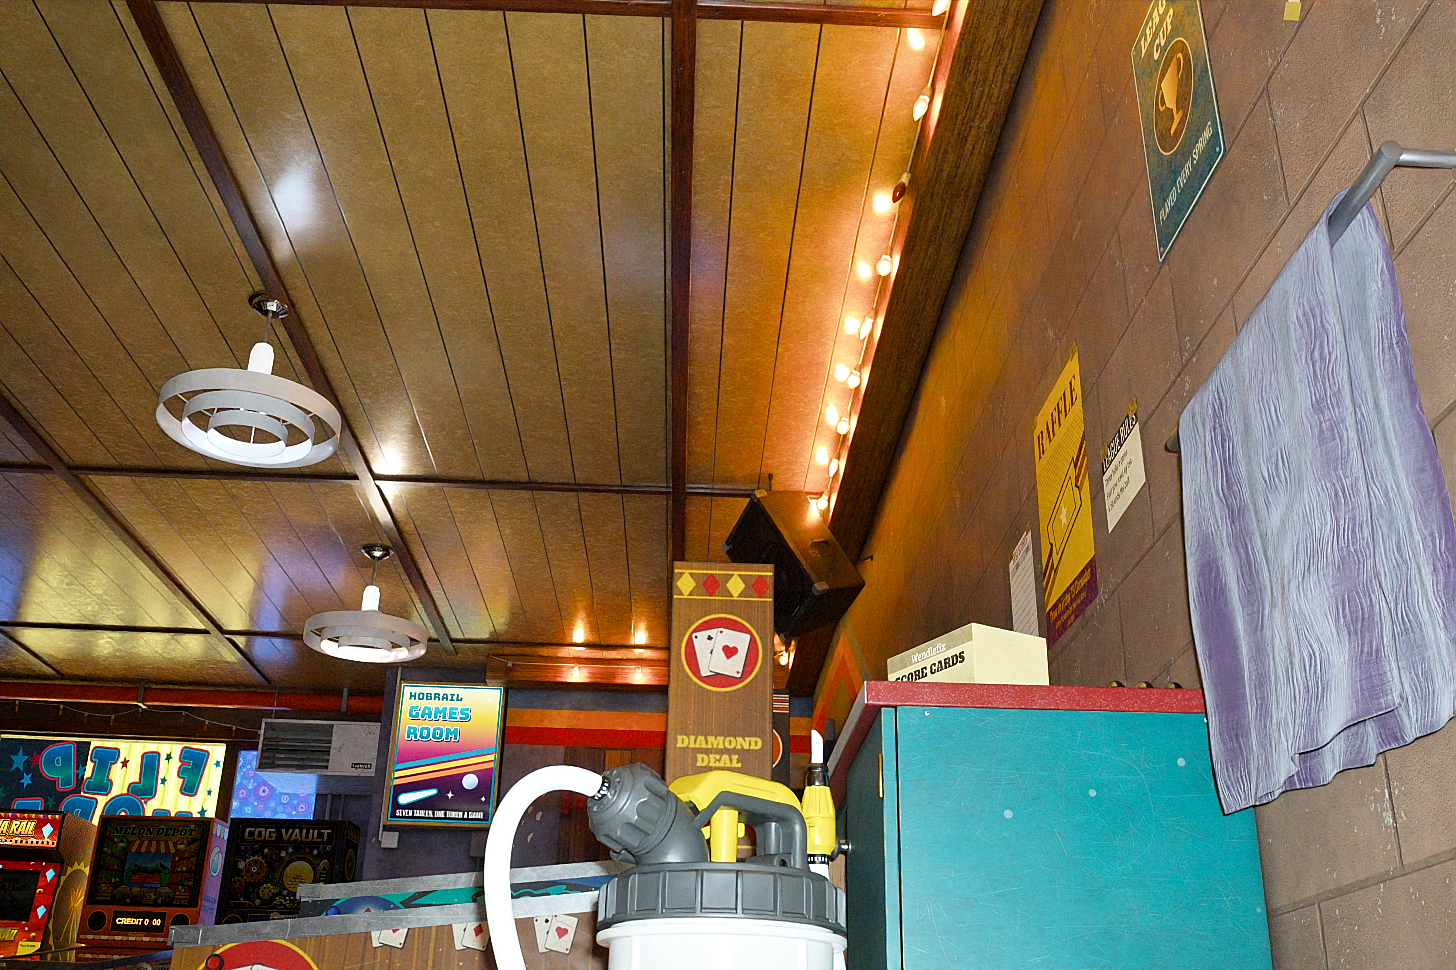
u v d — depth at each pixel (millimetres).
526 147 3735
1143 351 2273
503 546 6423
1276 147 1758
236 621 7535
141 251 4226
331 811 8724
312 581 6918
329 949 2978
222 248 4205
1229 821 1743
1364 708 1244
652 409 5130
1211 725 1628
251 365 4354
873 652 5487
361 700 8688
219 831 8272
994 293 3451
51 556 6682
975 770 1759
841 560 5445
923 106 3375
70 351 4809
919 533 4475
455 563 6639
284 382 4118
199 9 3267
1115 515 2395
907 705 1792
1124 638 2321
